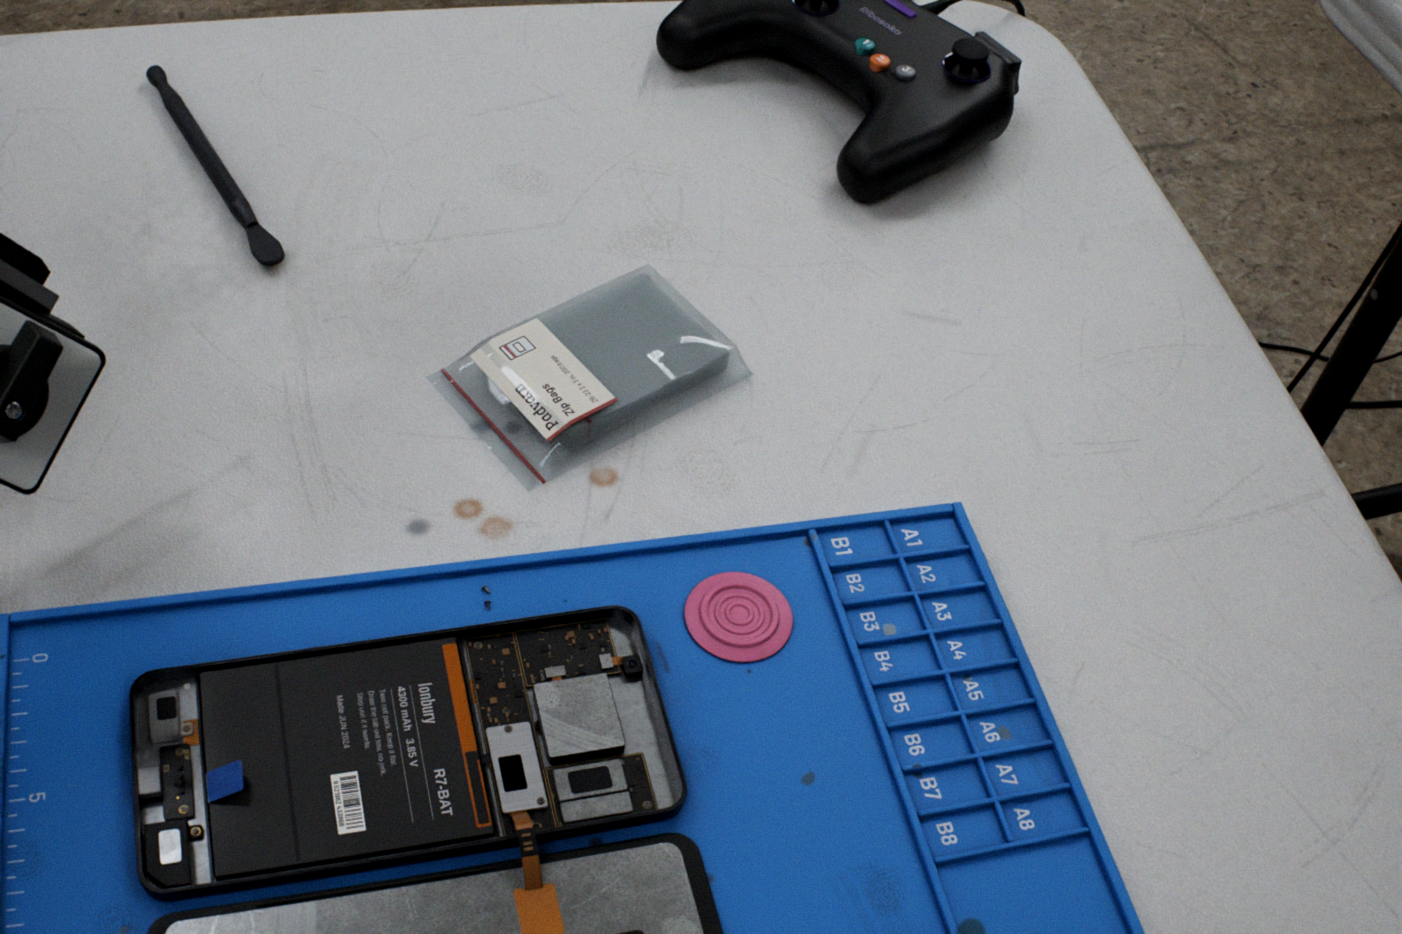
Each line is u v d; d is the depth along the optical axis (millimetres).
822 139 678
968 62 658
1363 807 476
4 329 404
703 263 612
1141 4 2020
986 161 683
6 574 474
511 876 424
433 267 592
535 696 459
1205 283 645
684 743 462
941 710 481
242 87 656
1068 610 517
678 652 484
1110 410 585
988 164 681
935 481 549
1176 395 595
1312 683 508
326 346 558
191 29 682
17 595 469
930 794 460
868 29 682
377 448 528
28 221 584
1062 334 611
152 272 573
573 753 447
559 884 425
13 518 489
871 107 658
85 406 525
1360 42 884
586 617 483
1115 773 475
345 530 503
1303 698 503
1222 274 1644
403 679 457
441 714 451
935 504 542
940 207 656
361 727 445
